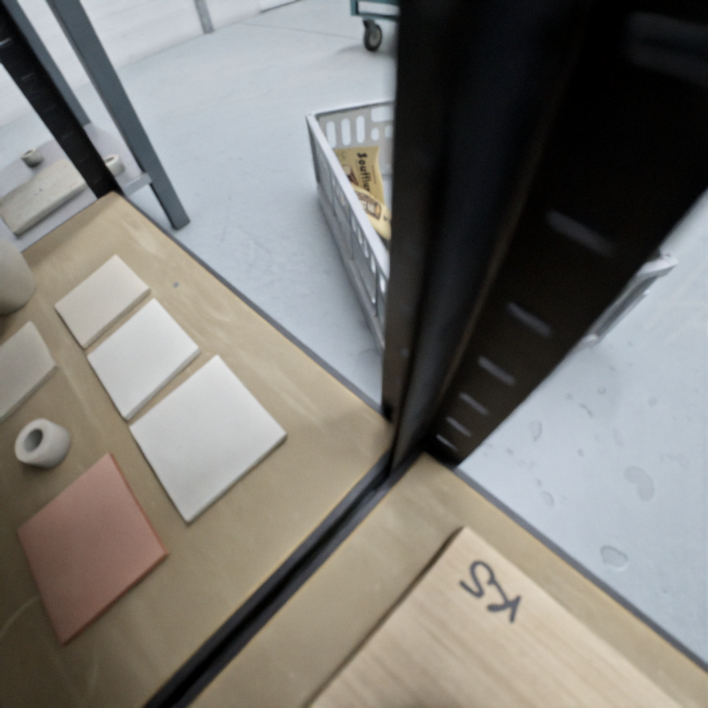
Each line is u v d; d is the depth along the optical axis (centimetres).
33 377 31.2
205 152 82.7
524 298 10.5
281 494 25.3
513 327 11.7
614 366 45.2
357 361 48.7
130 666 19.5
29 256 42.9
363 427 27.6
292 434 27.7
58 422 29.3
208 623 20.9
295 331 51.8
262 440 26.7
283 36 136.3
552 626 18.5
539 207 8.0
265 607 34.0
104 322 34.0
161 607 21.5
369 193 50.6
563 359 10.9
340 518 25.4
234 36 144.8
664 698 15.9
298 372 30.4
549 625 18.6
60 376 32.0
